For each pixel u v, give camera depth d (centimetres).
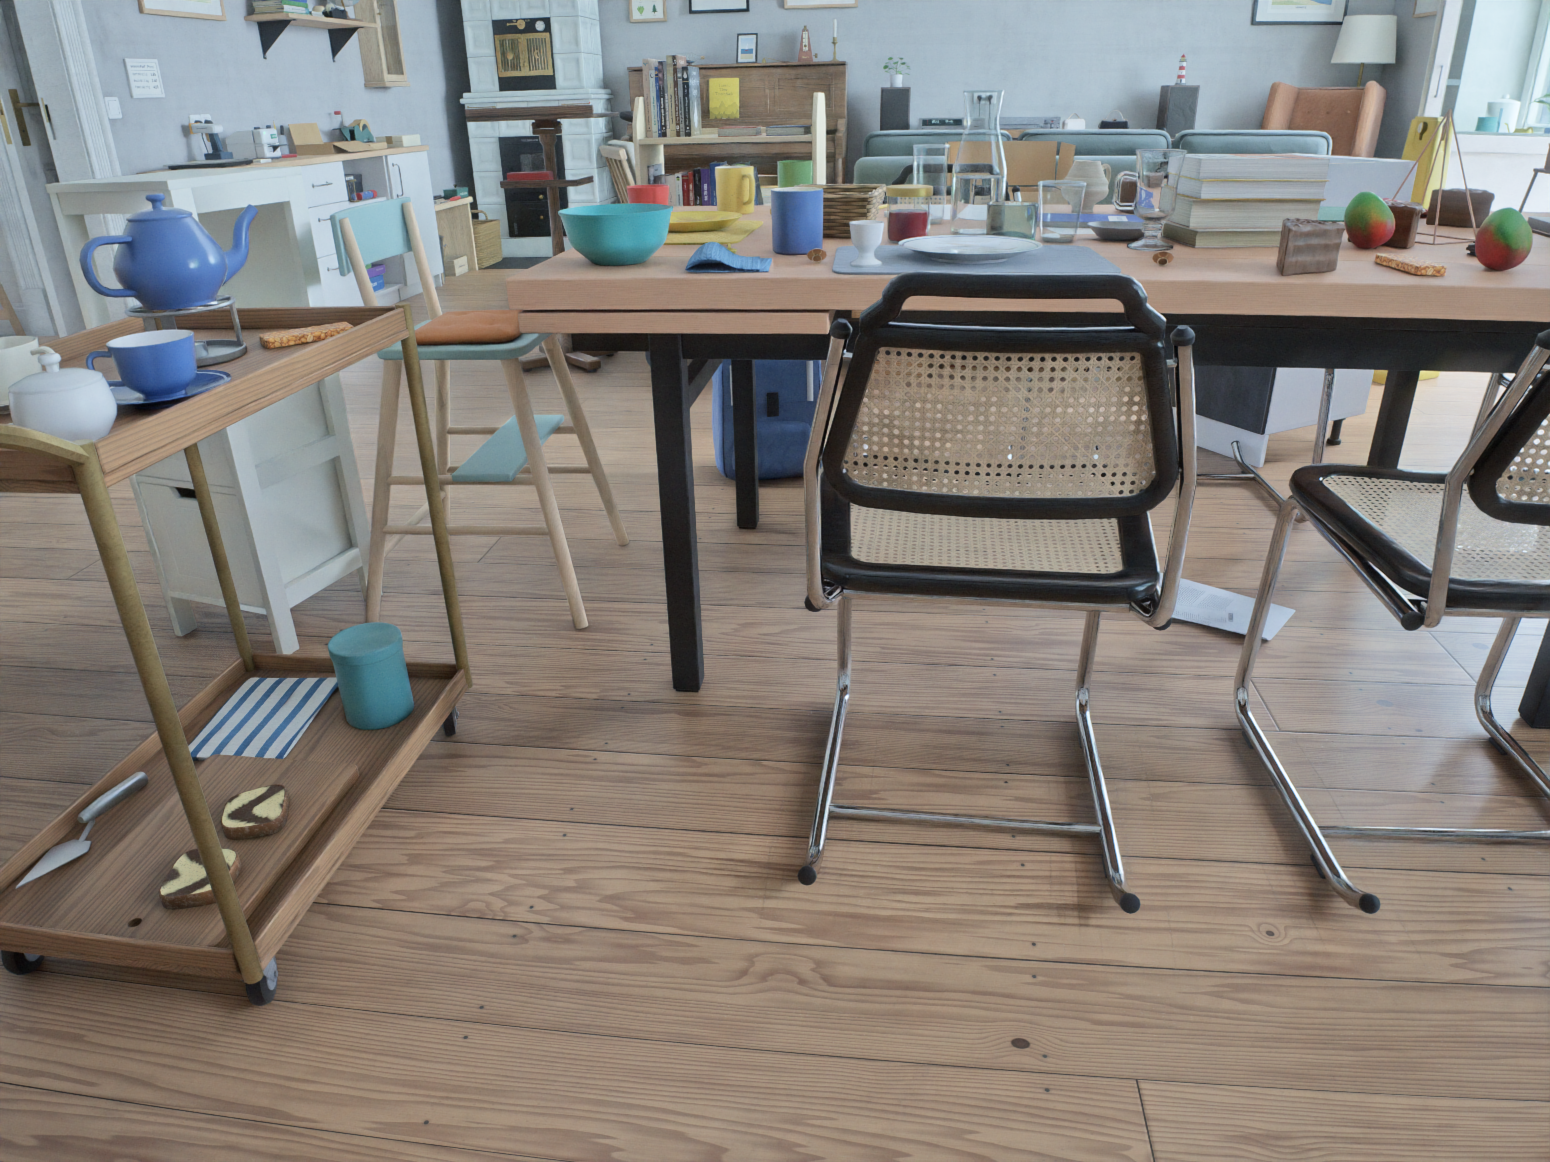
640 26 696.3
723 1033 116.3
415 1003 120.8
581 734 172.5
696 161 700.2
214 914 117.9
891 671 189.4
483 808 154.8
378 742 153.4
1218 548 236.9
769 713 177.4
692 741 170.1
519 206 696.4
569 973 124.9
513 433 219.8
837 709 172.9
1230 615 206.2
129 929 115.7
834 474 114.3
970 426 327.2
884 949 127.5
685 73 359.4
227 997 121.6
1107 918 131.3
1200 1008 117.6
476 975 124.7
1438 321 142.3
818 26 683.2
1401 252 155.7
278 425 191.4
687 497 167.5
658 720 176.0
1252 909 131.8
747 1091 109.2
